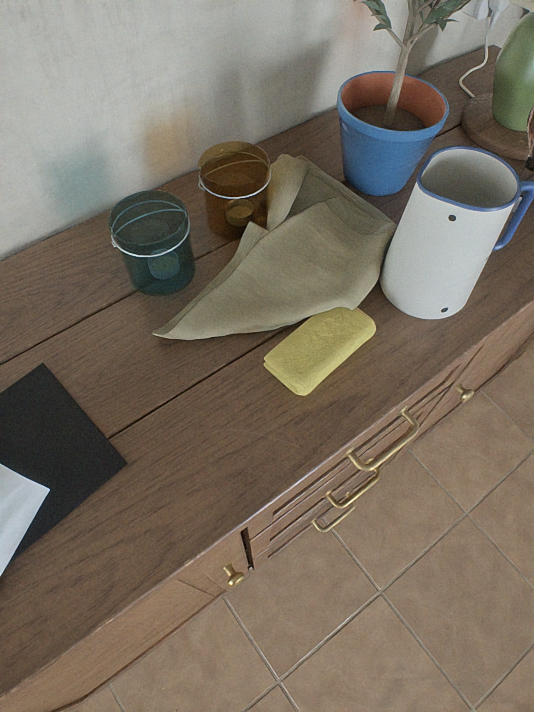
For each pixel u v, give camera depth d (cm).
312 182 66.8
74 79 50.4
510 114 69.6
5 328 54.4
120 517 43.7
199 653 109.7
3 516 40.2
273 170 59.8
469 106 75.2
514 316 56.3
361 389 50.8
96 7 46.4
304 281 54.8
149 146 62.8
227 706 104.3
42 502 43.8
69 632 38.7
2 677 36.8
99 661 64.9
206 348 53.3
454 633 112.3
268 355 50.6
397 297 55.0
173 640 111.1
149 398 50.0
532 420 141.7
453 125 76.0
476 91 81.6
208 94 62.4
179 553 42.1
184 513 44.0
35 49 45.8
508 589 117.4
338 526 125.4
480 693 105.7
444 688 106.3
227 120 67.6
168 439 47.7
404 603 115.8
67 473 45.3
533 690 105.8
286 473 46.0
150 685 106.1
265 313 53.8
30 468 45.5
